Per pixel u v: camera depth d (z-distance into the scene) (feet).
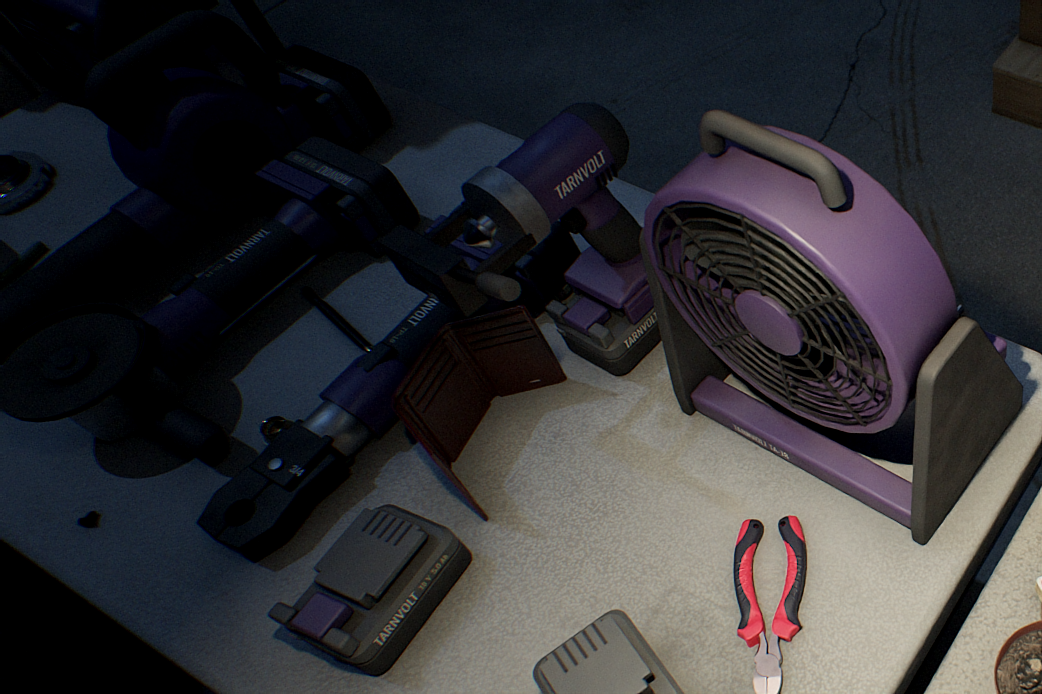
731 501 2.777
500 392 2.979
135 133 3.098
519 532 2.730
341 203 3.143
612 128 2.591
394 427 2.940
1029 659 2.195
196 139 3.166
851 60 7.866
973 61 7.835
